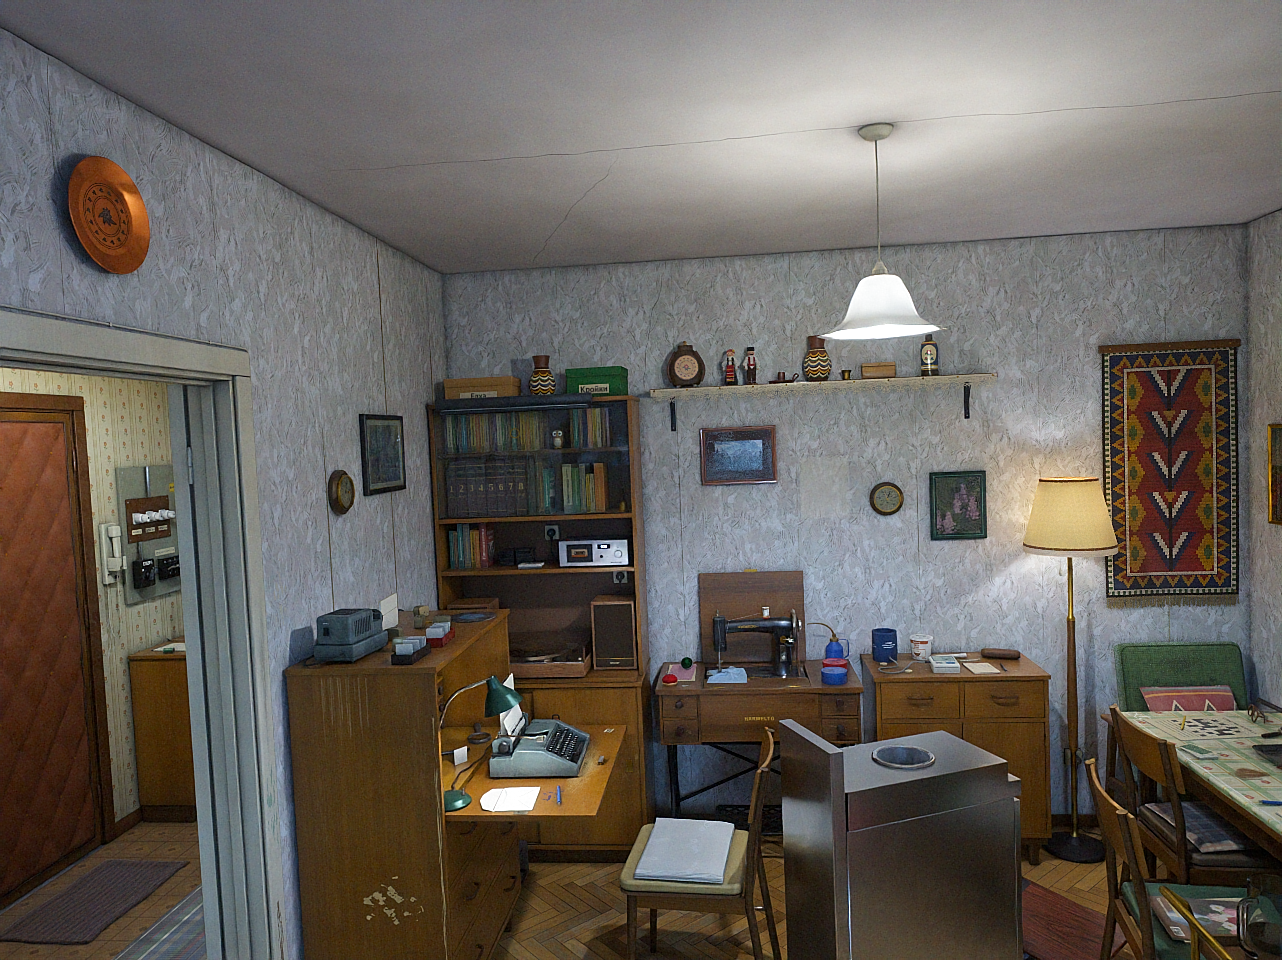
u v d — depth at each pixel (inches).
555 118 84.11
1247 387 145.51
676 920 127.81
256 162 93.19
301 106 78.70
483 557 151.18
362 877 97.95
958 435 150.52
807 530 153.97
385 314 130.99
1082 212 131.83
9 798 140.13
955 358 149.88
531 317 156.76
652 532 156.70
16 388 145.13
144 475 174.85
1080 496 136.23
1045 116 89.17
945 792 98.85
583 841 144.69
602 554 146.42
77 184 67.98
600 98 79.62
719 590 154.75
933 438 150.97
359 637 99.89
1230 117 91.84
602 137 89.82
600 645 146.96
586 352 156.13
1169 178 114.88
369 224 120.92
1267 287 139.30
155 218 78.51
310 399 106.41
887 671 141.94
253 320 94.20
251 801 91.58
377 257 128.63
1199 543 147.30
